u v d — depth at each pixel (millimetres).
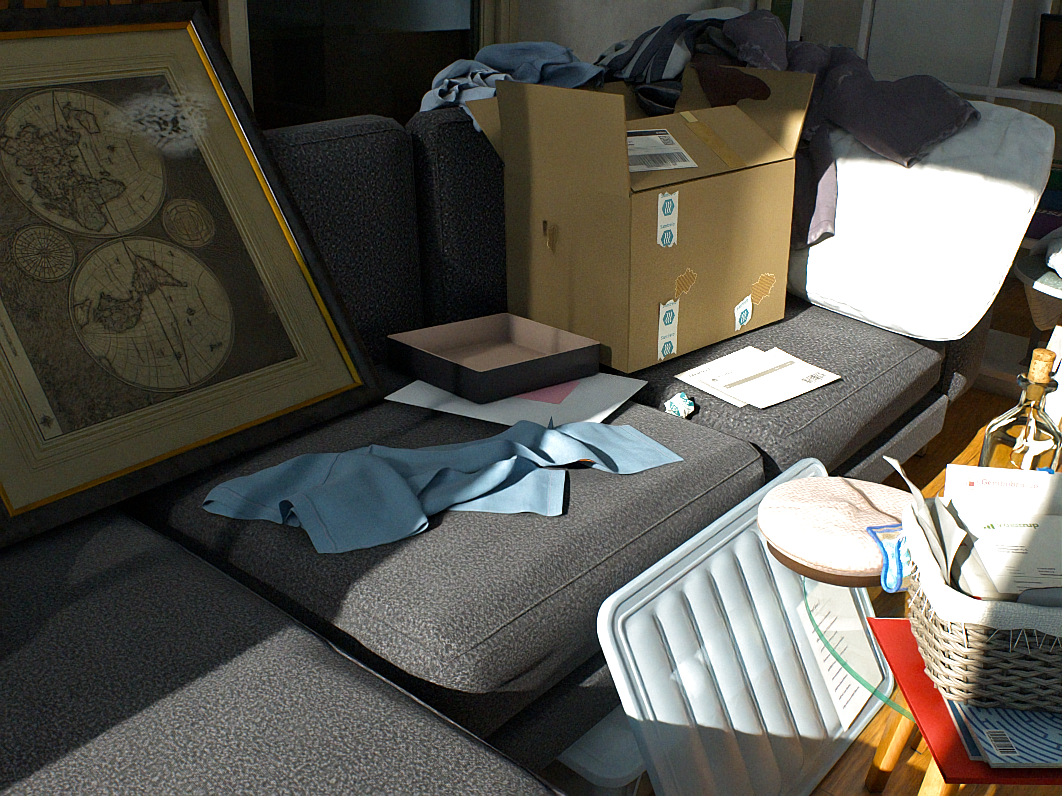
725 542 1450
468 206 2039
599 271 1777
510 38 3604
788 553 1154
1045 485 1017
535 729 1253
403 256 1942
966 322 1926
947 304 1922
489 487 1364
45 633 1080
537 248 1888
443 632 1132
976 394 2874
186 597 1160
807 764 1488
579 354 1739
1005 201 1878
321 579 1225
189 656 1066
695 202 1772
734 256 1885
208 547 1330
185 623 1116
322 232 1771
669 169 1750
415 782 921
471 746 971
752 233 1900
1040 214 2687
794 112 1923
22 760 910
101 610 1122
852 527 1156
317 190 1749
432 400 1625
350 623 1184
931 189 1935
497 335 1934
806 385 1782
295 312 1600
